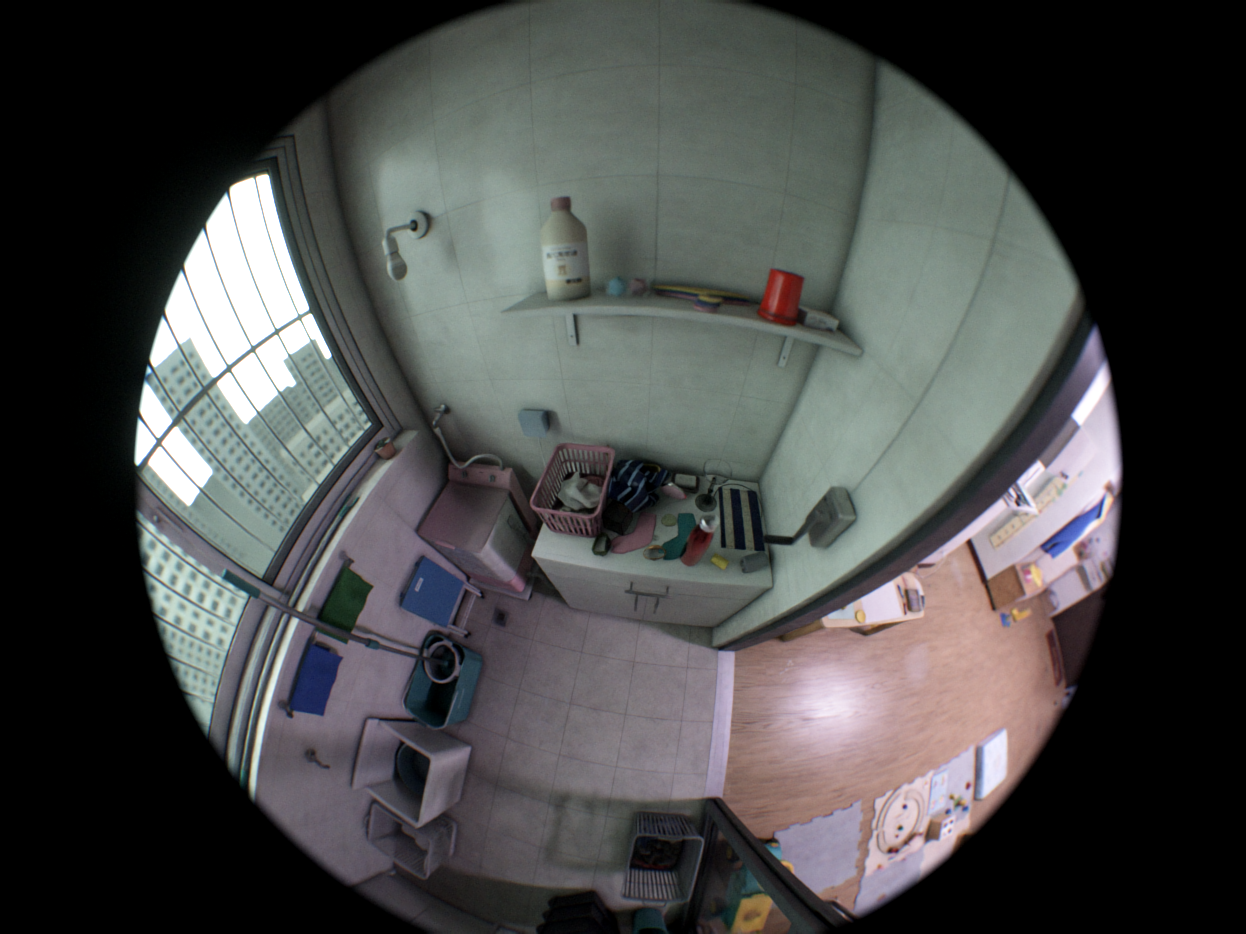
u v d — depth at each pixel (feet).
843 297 1.555
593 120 0.929
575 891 1.271
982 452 0.575
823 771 2.505
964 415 0.660
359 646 2.306
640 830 2.117
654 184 1.325
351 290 1.764
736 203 1.330
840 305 1.619
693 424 3.071
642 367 2.628
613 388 2.874
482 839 1.786
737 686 3.888
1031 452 0.386
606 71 0.577
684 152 1.089
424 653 3.440
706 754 3.123
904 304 0.937
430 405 3.406
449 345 2.622
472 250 1.788
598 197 1.443
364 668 2.292
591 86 0.686
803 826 1.818
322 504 2.014
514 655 4.268
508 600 4.981
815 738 2.987
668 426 3.156
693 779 2.835
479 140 0.972
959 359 0.642
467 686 3.501
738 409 2.801
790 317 1.476
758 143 0.909
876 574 1.330
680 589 3.003
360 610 2.250
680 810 2.457
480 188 1.331
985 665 2.520
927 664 3.263
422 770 2.260
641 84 0.666
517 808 2.360
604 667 4.218
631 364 2.621
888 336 1.140
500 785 2.614
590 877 1.520
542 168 1.244
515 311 1.688
